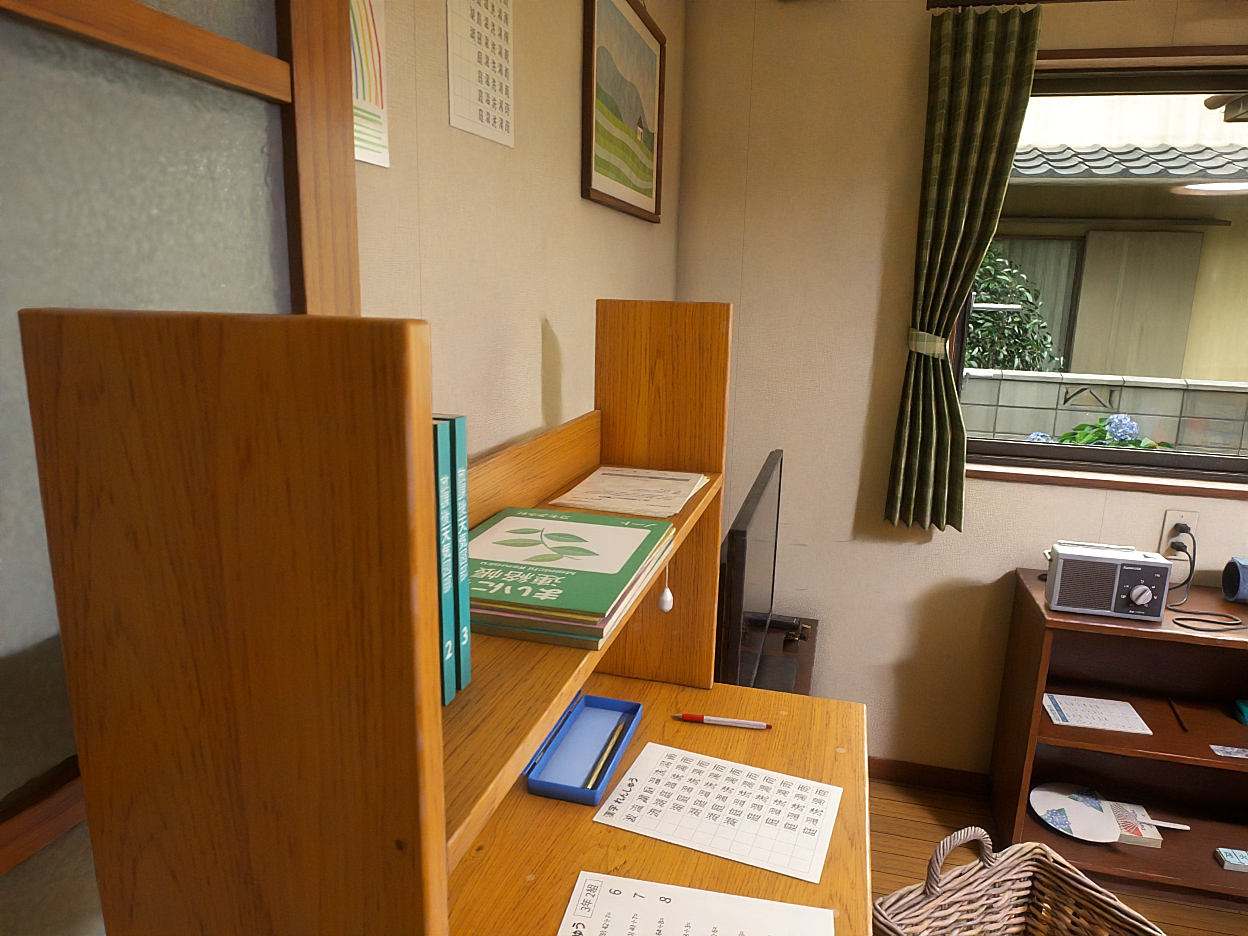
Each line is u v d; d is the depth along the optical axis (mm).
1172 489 1909
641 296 1790
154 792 390
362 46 733
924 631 2146
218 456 339
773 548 1977
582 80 1310
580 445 1114
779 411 2130
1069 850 1853
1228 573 1859
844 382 2071
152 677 375
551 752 1044
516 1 1044
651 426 1180
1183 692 1982
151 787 390
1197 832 1921
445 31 877
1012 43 1731
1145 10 1741
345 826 362
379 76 763
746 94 1993
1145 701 1957
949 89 1822
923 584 2122
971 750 2178
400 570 326
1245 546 1903
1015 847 1356
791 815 941
